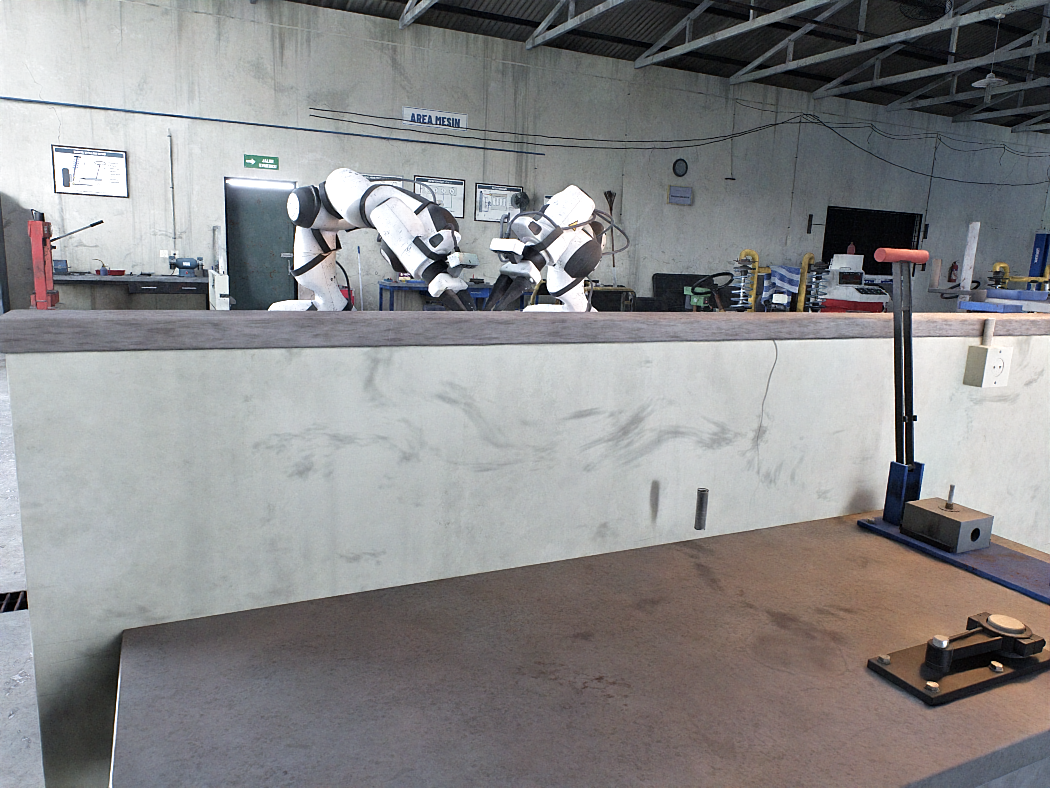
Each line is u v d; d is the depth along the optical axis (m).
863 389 1.474
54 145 8.502
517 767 0.737
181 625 0.978
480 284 10.492
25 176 8.456
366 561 1.091
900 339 1.425
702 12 10.416
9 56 8.190
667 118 11.892
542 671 0.907
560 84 11.006
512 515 1.183
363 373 1.036
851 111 13.503
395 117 10.081
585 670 0.913
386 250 1.640
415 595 1.090
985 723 0.841
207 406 0.957
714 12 10.296
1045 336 1.699
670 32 10.644
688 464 1.318
